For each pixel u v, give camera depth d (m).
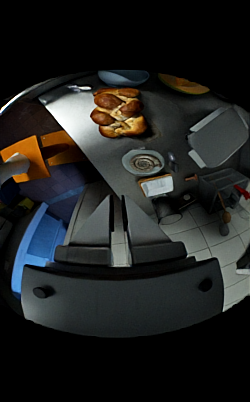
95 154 0.288
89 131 0.217
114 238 0.587
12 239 1.167
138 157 0.253
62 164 1.107
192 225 0.453
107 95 0.083
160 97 0.098
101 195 1.020
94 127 0.207
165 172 0.350
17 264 0.690
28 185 1.319
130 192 0.436
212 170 0.320
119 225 0.655
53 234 1.791
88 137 0.235
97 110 0.133
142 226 0.056
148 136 0.235
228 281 0.123
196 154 0.213
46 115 0.488
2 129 0.390
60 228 2.047
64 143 0.822
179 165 0.320
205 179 0.362
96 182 1.331
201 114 0.120
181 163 0.312
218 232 0.348
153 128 0.209
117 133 0.206
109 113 0.144
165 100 0.106
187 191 0.434
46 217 1.818
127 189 0.422
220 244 0.299
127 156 0.263
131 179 0.379
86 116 0.170
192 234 0.417
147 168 0.247
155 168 0.244
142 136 0.236
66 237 0.723
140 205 0.513
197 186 0.405
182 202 0.451
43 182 1.311
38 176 0.521
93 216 0.063
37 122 0.537
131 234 0.052
